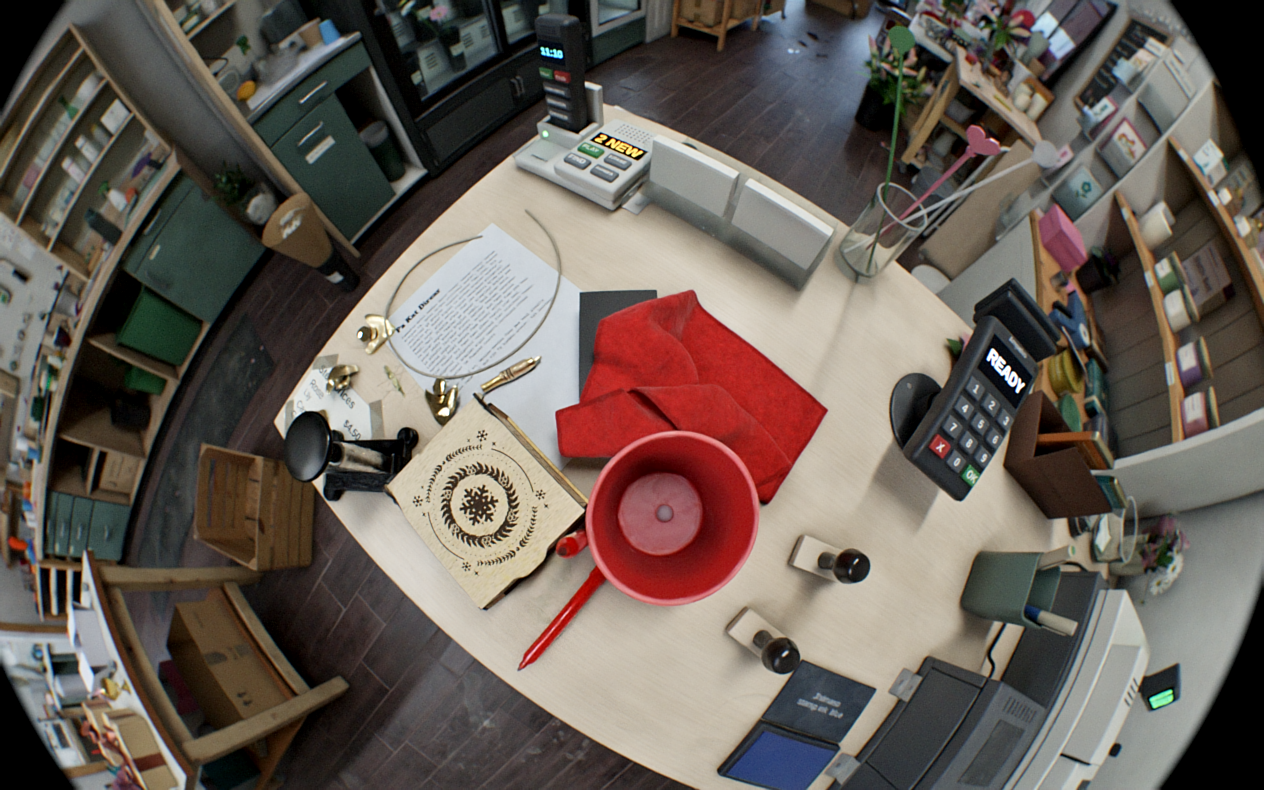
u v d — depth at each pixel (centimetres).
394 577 29.1
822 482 31.3
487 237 39.4
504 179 42.2
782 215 30.7
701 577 22.7
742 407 33.1
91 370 78.4
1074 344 47.7
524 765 90.1
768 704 25.3
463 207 41.0
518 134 171.4
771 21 232.3
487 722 95.6
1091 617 14.4
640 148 38.6
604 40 179.0
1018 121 73.7
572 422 29.5
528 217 40.1
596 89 34.8
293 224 100.4
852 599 28.0
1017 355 21.1
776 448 30.8
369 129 127.9
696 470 28.3
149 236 74.6
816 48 216.9
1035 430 27.1
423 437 33.0
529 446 30.9
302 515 109.7
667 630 28.0
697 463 26.9
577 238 39.1
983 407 22.5
